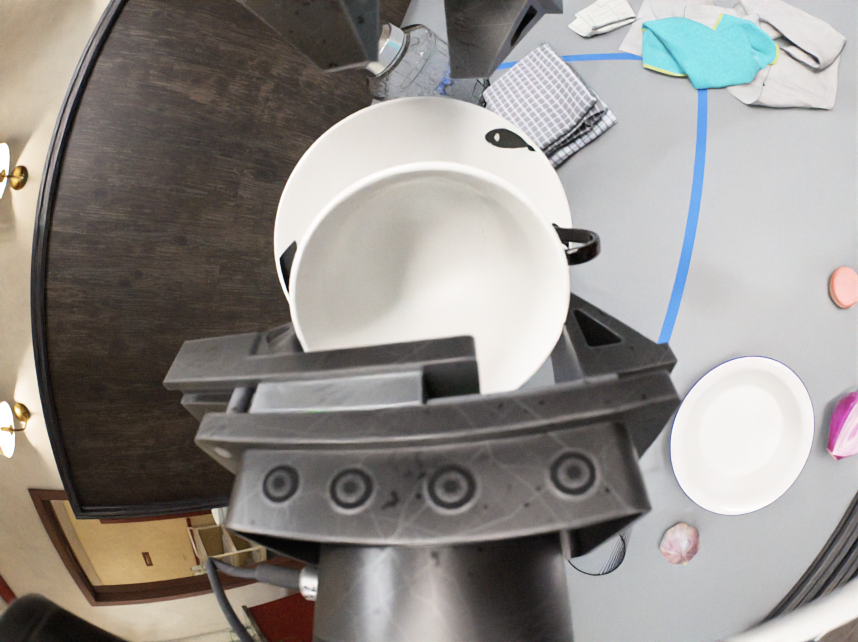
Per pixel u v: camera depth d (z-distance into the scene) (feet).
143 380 2.054
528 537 0.176
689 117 1.090
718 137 1.008
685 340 1.139
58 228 1.317
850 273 0.584
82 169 1.334
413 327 0.536
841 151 0.574
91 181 1.415
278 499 0.182
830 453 0.559
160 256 1.960
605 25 1.280
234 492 0.189
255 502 0.182
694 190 1.110
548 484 0.171
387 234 0.517
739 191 0.970
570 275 1.507
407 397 0.225
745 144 0.923
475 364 0.235
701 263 1.102
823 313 0.716
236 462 0.232
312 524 0.170
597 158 1.415
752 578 0.713
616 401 0.187
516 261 0.446
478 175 0.284
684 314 1.148
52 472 2.718
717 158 1.024
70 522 5.754
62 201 1.287
